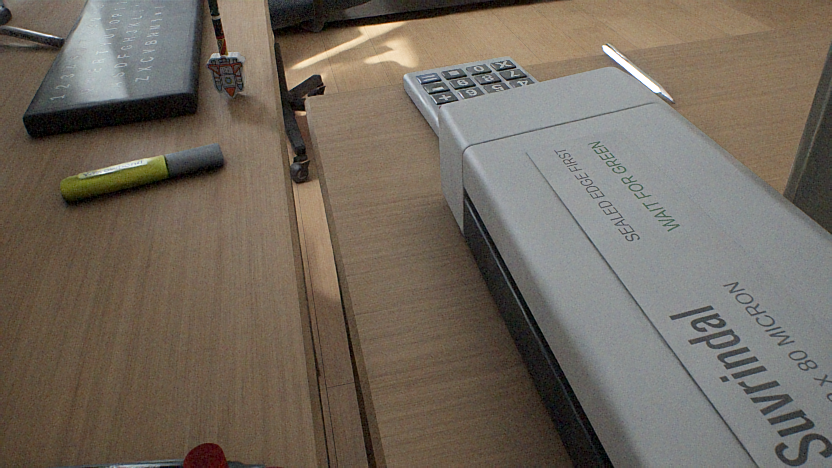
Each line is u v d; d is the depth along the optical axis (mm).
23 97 618
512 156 342
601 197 302
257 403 308
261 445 289
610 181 310
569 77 404
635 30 2713
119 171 464
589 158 328
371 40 2802
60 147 531
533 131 359
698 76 566
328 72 2550
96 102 548
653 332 236
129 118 554
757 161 452
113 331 354
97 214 448
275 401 309
